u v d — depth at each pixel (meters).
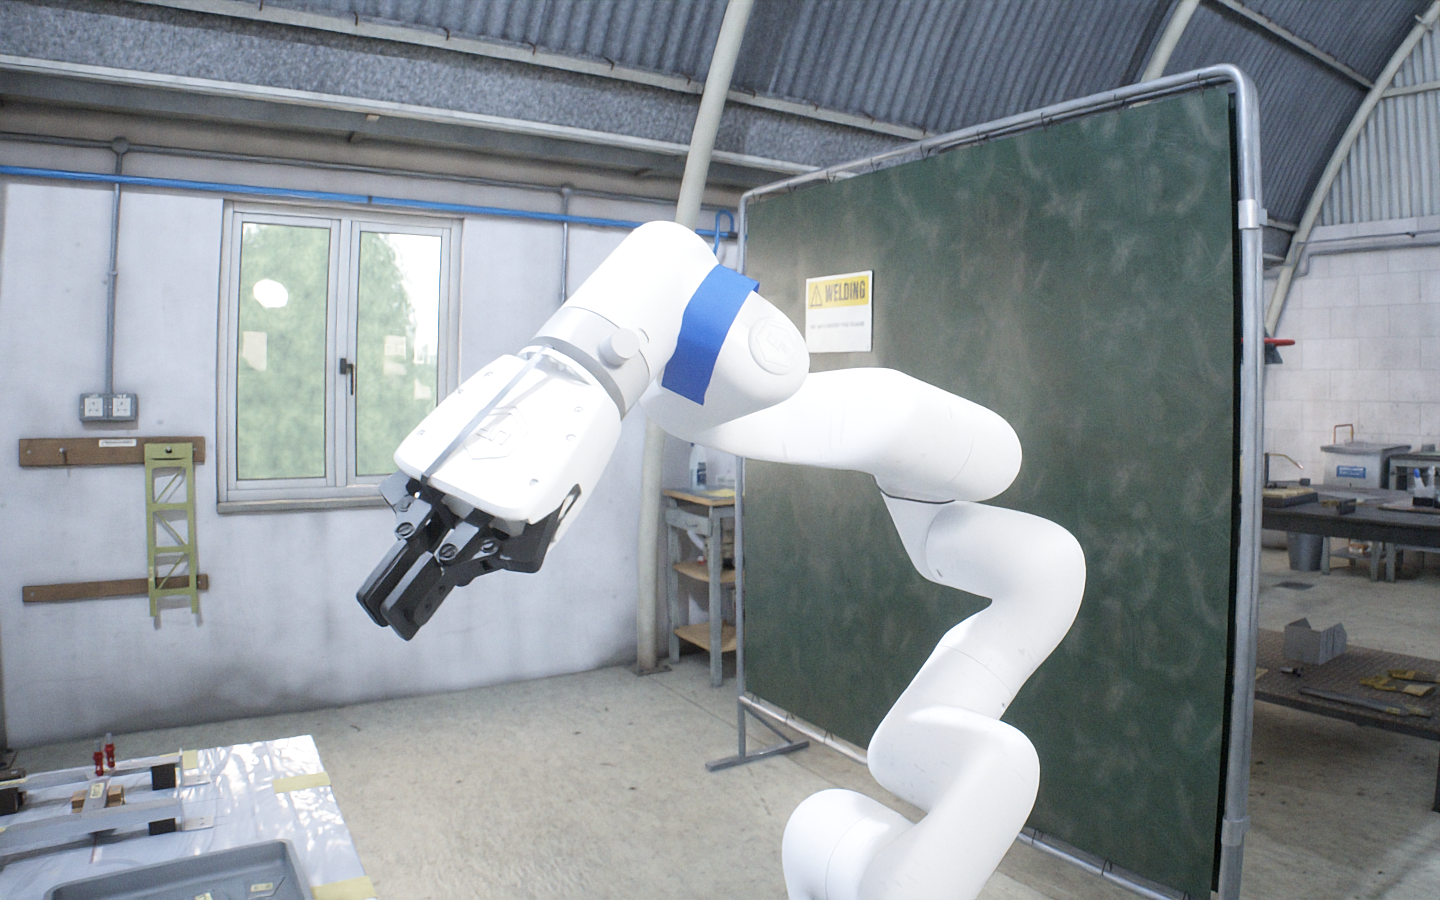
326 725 3.026
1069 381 1.984
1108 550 1.904
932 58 4.215
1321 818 2.502
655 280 0.591
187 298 2.916
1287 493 3.004
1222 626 1.690
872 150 4.250
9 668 2.517
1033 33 4.460
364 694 3.289
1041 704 2.023
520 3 3.088
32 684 2.558
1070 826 1.948
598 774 2.830
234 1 2.517
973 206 2.221
